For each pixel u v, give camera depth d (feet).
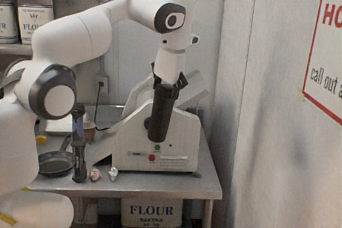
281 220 3.202
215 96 6.780
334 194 2.294
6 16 5.597
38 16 5.577
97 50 2.605
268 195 3.574
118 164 5.024
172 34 3.303
